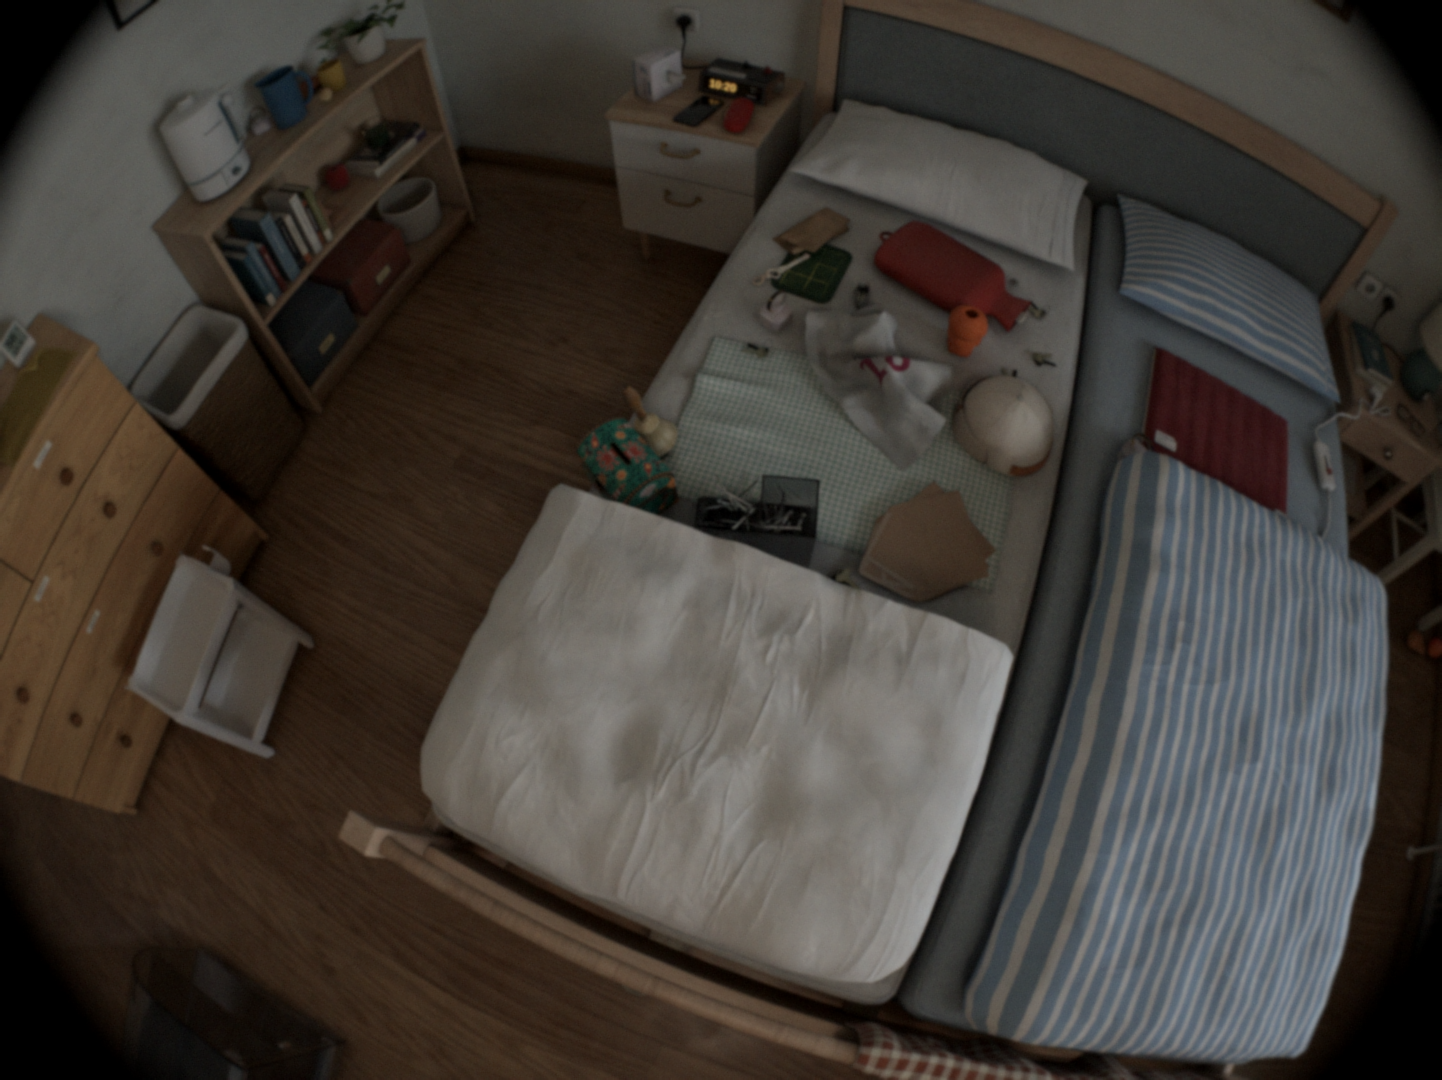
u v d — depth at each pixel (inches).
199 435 62.19
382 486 76.35
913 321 57.28
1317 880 30.79
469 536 73.58
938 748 34.38
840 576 47.31
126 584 52.52
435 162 86.42
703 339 56.34
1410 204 44.78
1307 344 53.39
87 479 45.07
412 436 79.22
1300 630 38.61
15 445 37.00
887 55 63.91
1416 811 55.01
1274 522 42.28
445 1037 50.99
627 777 33.62
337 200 75.12
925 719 34.84
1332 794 33.09
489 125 95.70
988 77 61.19
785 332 56.59
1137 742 35.89
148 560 54.94
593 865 32.60
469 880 40.95
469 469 77.15
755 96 68.81
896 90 67.34
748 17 67.80
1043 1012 29.33
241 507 75.38
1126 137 59.26
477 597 70.62
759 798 33.37
